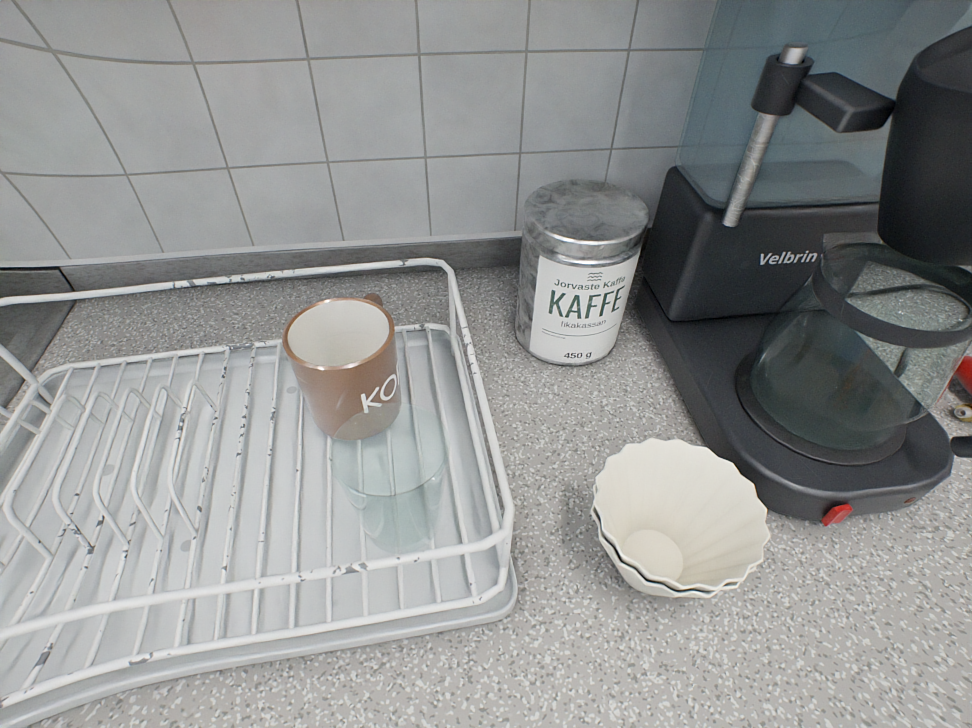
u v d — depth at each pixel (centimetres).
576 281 48.2
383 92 52.2
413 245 64.4
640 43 51.8
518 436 50.1
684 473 39.6
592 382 54.9
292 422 50.4
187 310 61.7
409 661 36.9
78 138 51.6
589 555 42.3
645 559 40.8
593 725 34.4
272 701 35.1
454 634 38.2
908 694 36.4
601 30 50.6
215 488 45.5
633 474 39.7
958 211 30.6
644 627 38.7
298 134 54.0
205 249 61.8
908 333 35.1
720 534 38.1
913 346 35.7
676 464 39.6
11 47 47.2
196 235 60.4
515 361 56.8
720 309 53.4
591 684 36.1
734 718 34.8
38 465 46.8
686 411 52.4
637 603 39.8
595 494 37.1
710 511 39.0
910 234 33.2
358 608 39.0
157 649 36.8
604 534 34.6
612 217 48.1
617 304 51.7
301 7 46.2
